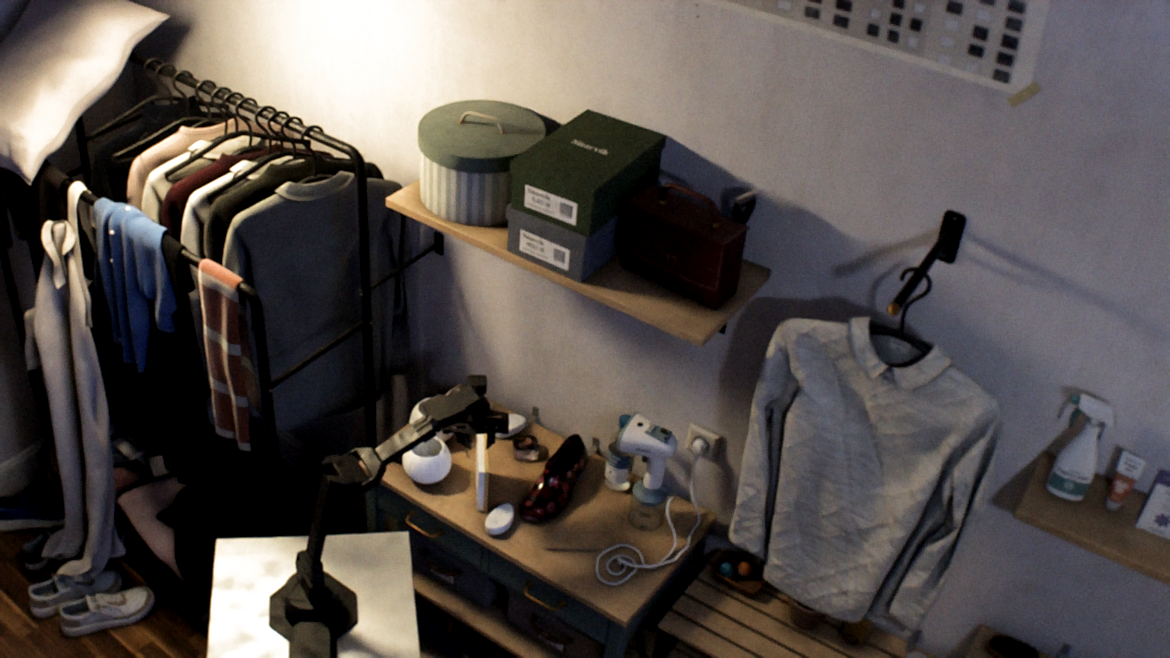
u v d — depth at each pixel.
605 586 2.475
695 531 2.620
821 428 2.107
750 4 2.118
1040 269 1.934
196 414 2.810
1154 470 1.915
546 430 2.930
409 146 2.879
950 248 2.035
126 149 2.916
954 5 1.860
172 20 3.327
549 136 2.346
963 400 1.888
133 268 2.692
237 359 2.569
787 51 2.107
